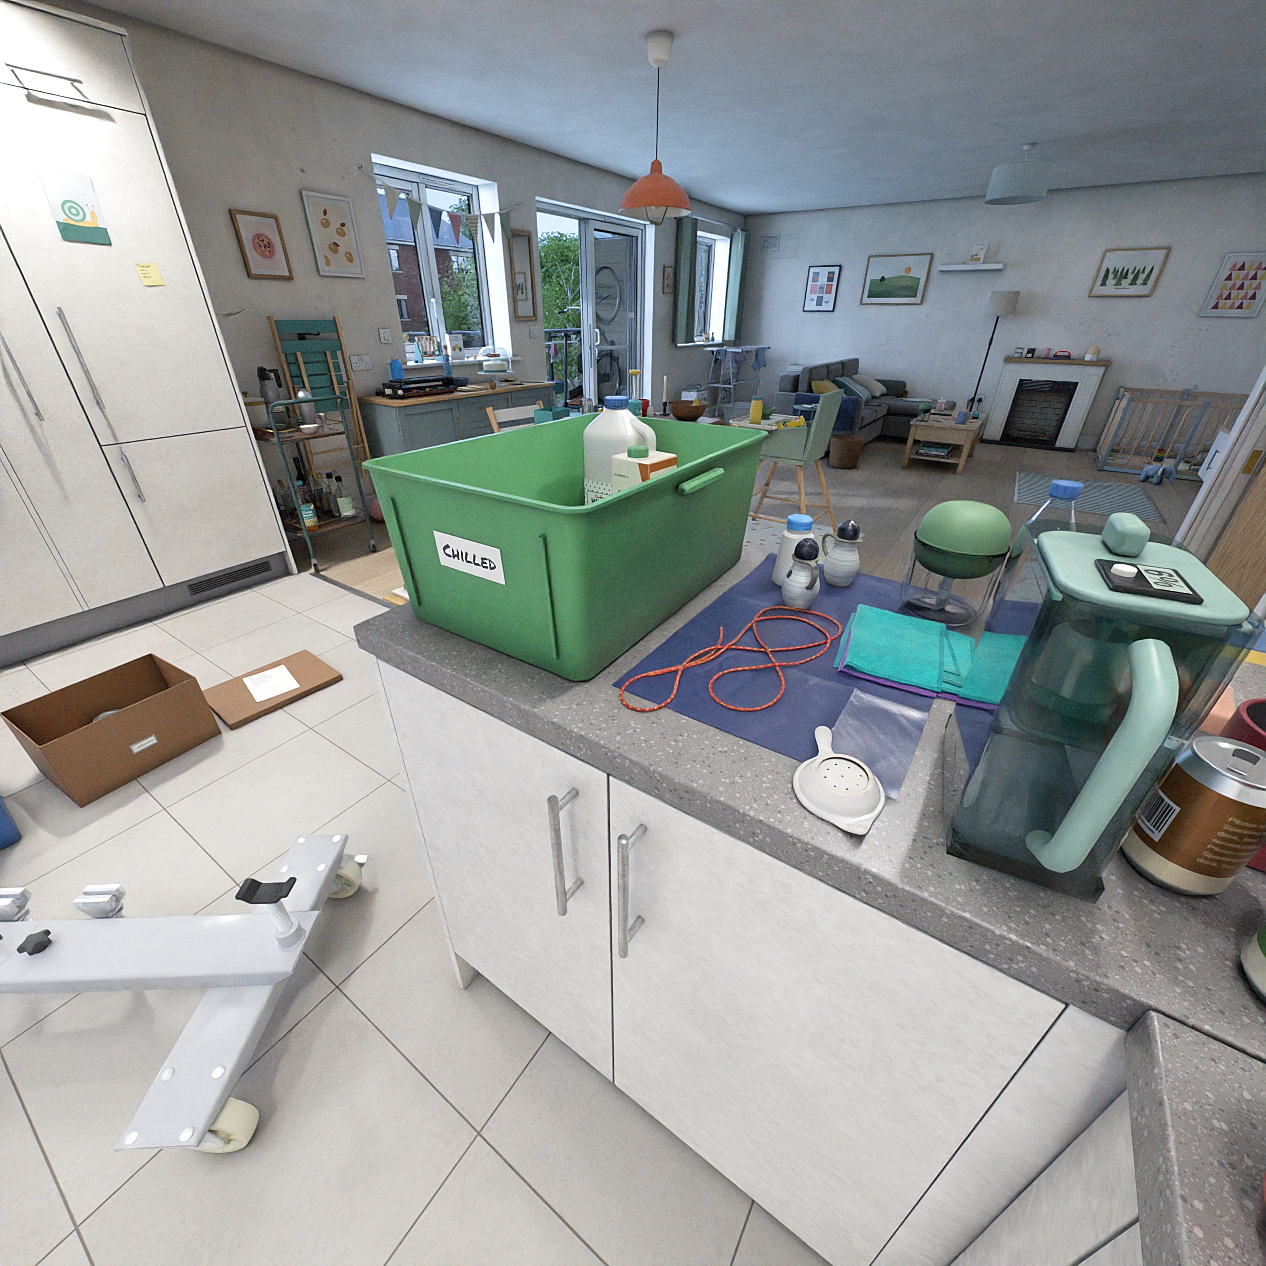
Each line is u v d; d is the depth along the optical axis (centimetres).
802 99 328.4
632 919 68.4
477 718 69.4
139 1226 90.2
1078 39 254.8
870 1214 65.7
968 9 230.7
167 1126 89.4
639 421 91.6
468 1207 92.4
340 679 223.8
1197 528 260.0
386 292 367.0
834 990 52.8
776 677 67.3
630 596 67.9
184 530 263.7
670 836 57.2
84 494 231.4
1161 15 234.1
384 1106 104.0
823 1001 54.3
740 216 706.0
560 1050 112.1
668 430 98.4
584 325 562.0
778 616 79.8
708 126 376.9
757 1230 90.3
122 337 227.4
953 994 44.8
